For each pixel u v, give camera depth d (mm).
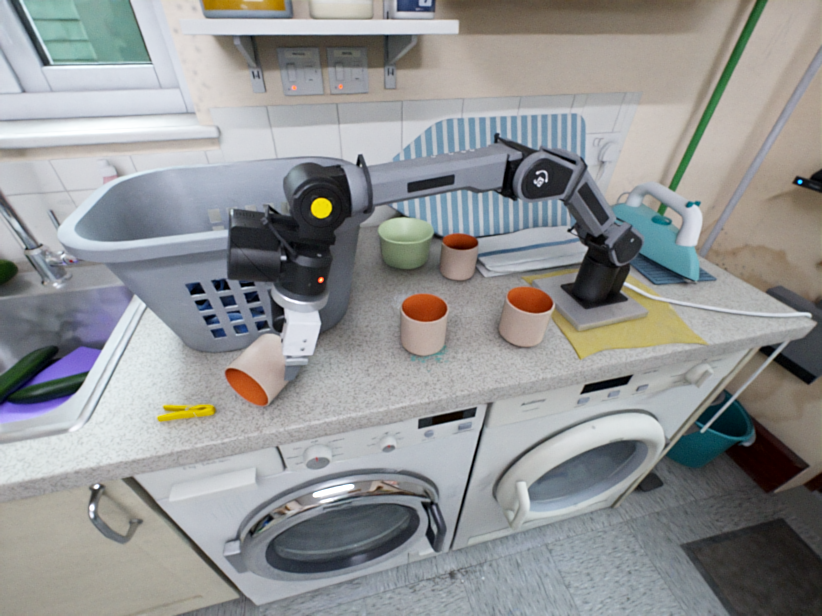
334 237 406
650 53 905
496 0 764
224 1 552
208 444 481
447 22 581
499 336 647
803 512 1261
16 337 783
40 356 747
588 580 1106
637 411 850
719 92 936
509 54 833
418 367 588
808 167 1099
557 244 877
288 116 798
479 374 577
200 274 486
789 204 1155
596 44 863
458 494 884
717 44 931
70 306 773
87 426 501
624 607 1055
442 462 761
